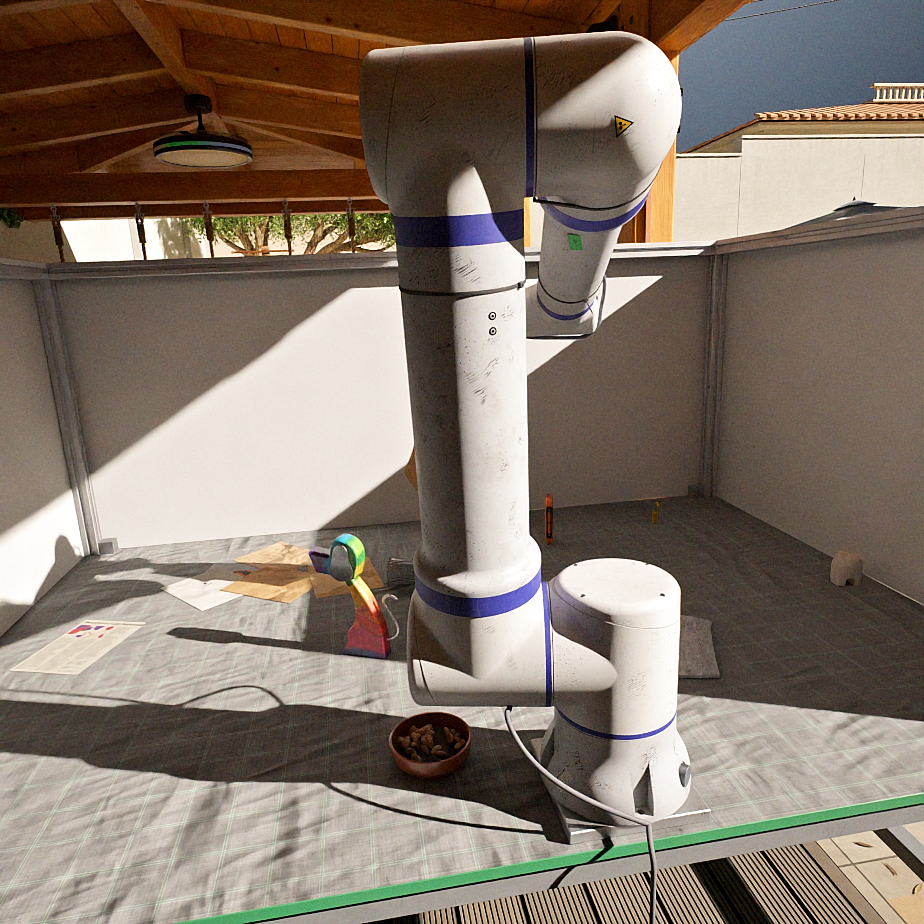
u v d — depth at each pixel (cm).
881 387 144.1
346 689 117.0
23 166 451.3
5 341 153.7
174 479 189.9
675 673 83.2
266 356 186.4
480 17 255.3
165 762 100.2
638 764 82.4
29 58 303.0
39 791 95.3
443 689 81.8
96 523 187.7
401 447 198.6
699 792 89.5
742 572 157.5
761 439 188.6
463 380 67.1
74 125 381.1
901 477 140.7
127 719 111.2
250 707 113.0
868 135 1242.3
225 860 81.9
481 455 70.5
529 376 200.0
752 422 192.2
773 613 137.2
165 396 184.4
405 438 198.2
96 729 108.9
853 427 153.2
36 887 79.3
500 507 73.7
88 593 162.1
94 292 175.6
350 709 111.2
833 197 1261.6
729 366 201.6
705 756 96.4
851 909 151.9
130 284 176.6
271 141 472.0
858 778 90.8
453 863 80.0
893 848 144.7
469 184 59.9
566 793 84.8
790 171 1237.1
